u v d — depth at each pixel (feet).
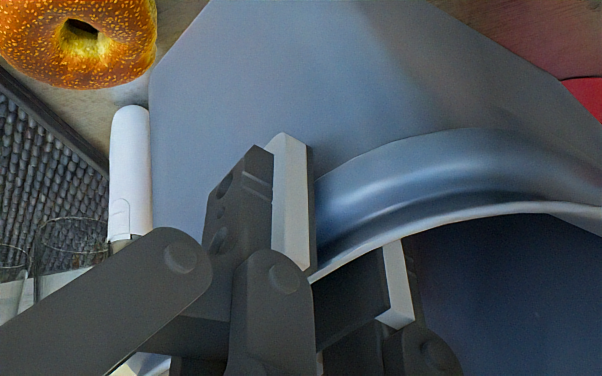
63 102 1.365
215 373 0.338
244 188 0.378
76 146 1.448
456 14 1.058
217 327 0.307
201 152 0.621
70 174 1.591
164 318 0.267
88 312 0.254
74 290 0.258
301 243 0.343
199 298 0.305
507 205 0.311
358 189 0.371
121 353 0.248
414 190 0.357
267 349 0.279
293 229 0.348
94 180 1.627
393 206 0.364
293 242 0.341
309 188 0.380
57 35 1.059
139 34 1.038
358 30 0.498
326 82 0.477
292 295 0.308
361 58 0.473
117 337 0.252
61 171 1.563
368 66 0.465
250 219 0.360
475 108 0.509
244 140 0.560
